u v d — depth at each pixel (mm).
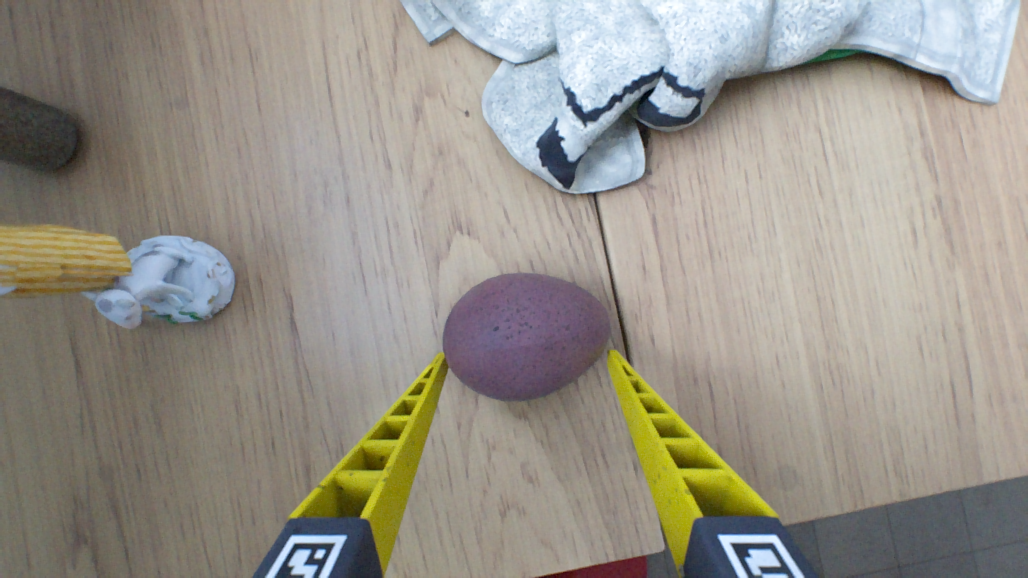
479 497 194
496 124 186
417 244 197
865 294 198
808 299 198
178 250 176
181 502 194
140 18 199
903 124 201
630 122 190
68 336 195
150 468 194
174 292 169
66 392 195
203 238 197
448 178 198
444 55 199
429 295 197
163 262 167
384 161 198
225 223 197
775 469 196
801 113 200
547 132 170
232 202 197
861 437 197
